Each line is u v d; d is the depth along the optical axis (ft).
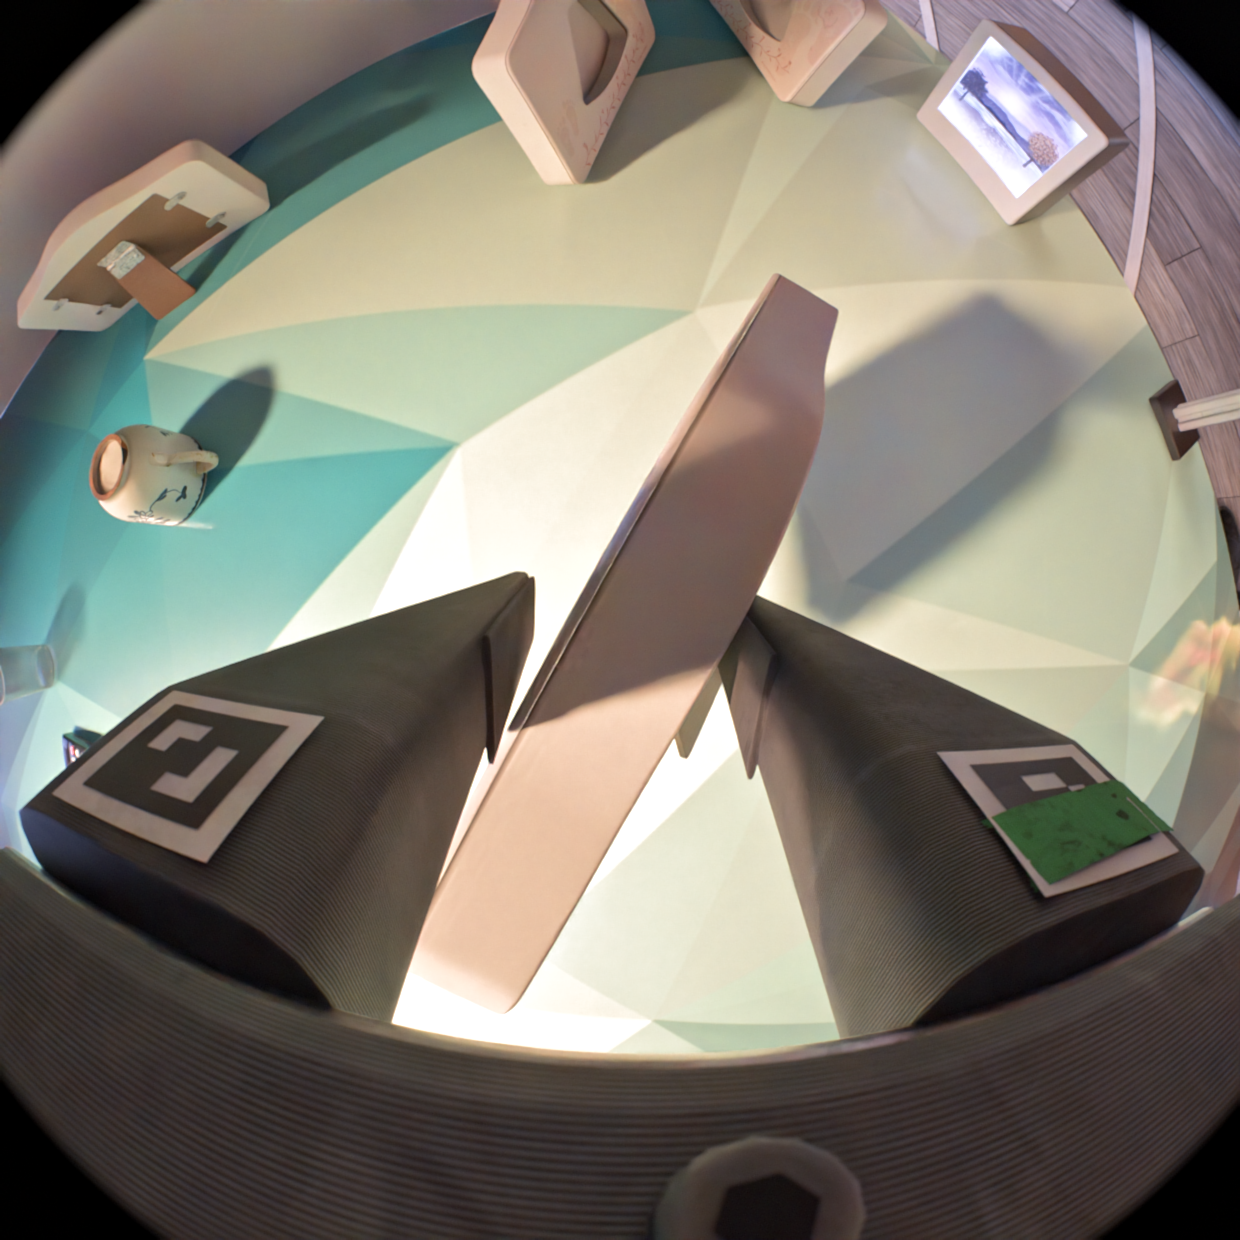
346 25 0.705
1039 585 1.034
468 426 0.994
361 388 0.983
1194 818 1.102
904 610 1.031
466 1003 1.078
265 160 0.923
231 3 0.400
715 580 0.269
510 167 0.952
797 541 1.019
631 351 0.990
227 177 0.706
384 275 0.966
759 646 0.250
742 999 1.087
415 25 0.829
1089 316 0.990
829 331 0.439
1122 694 1.058
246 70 0.658
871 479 1.013
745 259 0.978
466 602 0.263
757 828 1.055
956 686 0.195
